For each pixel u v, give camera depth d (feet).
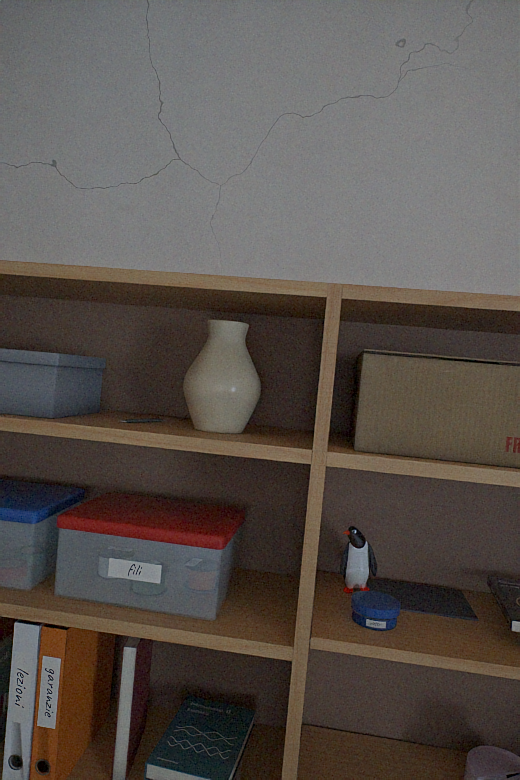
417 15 3.710
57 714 3.032
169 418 3.743
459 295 2.656
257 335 3.813
